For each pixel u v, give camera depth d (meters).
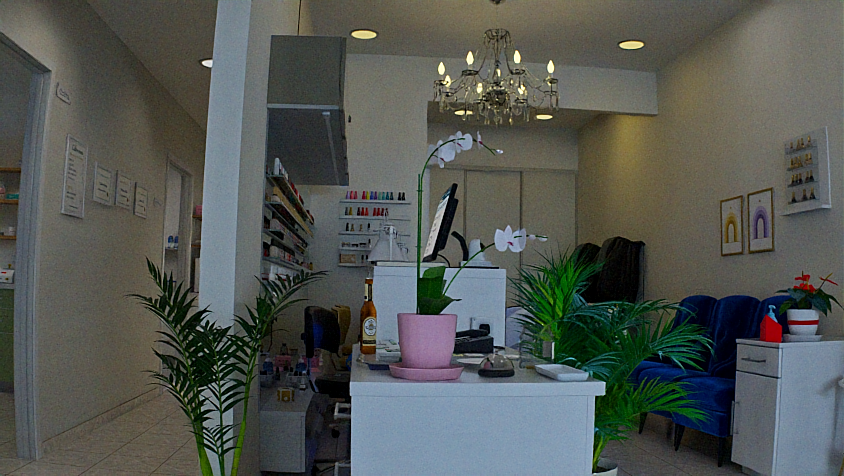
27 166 3.473
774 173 4.474
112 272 4.746
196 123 7.220
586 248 7.654
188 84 5.831
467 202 8.818
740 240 4.895
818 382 3.245
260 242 3.066
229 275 2.422
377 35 5.721
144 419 4.798
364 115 6.191
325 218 6.091
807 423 3.224
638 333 2.421
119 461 3.556
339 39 3.147
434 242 2.760
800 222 4.158
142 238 5.464
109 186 4.604
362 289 6.077
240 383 2.104
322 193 6.105
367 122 6.189
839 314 3.713
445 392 1.530
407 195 6.175
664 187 6.296
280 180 3.343
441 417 1.535
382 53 6.211
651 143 6.606
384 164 6.176
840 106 3.729
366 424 1.518
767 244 4.527
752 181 4.763
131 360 5.178
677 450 4.201
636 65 6.310
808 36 4.025
